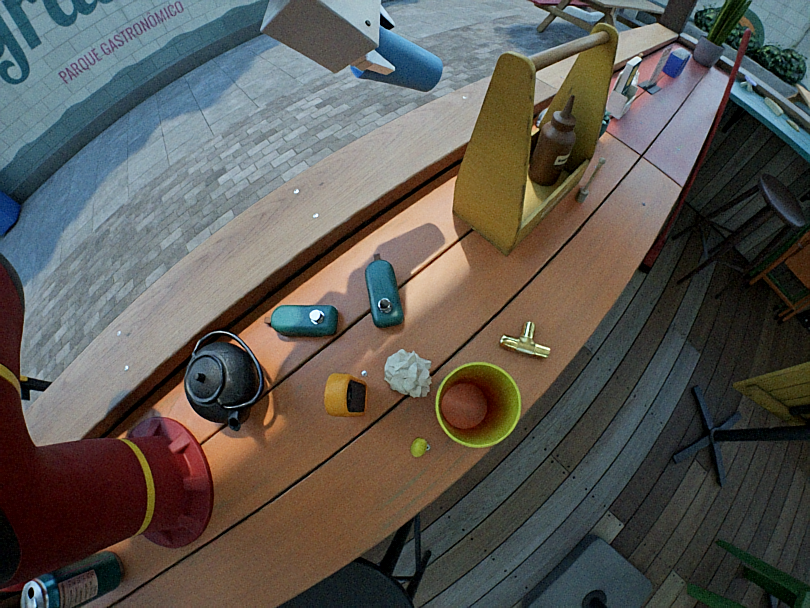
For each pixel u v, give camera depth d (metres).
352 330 0.417
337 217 0.450
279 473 0.320
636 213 0.507
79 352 1.274
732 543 0.720
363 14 0.203
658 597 0.675
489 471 1.068
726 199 1.435
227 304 0.384
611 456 1.049
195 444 0.321
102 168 2.244
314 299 0.440
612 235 0.483
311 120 2.199
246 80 2.722
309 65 2.743
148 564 0.226
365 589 0.374
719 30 0.822
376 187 0.477
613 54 0.324
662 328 1.316
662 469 0.982
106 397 0.306
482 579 0.834
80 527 0.121
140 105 2.892
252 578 0.242
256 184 1.872
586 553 0.799
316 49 0.214
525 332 0.390
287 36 0.192
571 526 0.917
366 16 0.206
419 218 0.506
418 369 0.348
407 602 0.361
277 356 0.398
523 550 0.887
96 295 1.484
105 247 1.688
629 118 0.666
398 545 0.539
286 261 0.416
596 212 0.508
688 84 0.834
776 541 0.659
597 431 1.111
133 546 0.235
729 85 0.671
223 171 1.967
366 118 2.162
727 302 1.354
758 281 1.408
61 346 1.283
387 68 0.268
